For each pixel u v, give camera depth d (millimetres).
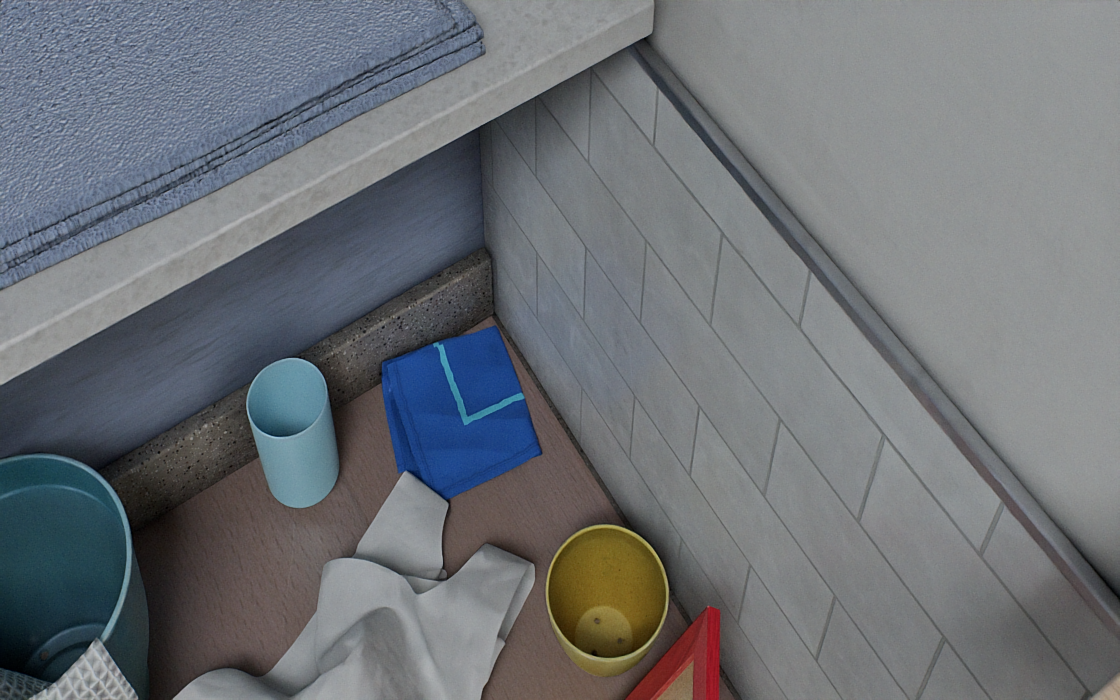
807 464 771
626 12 697
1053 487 584
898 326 648
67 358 953
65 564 997
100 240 602
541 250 1046
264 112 621
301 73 636
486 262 1161
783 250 708
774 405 781
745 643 955
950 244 588
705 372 852
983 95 535
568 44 683
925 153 581
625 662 948
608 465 1085
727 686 1009
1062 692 622
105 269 596
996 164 542
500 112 679
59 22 662
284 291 1052
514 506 1098
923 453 656
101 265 597
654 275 869
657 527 1033
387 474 1116
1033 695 644
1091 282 517
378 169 648
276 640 1029
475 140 1086
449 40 668
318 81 633
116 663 877
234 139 616
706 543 954
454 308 1170
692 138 755
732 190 735
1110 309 513
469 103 661
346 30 654
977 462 612
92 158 603
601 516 1092
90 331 596
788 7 635
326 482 1076
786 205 702
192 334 1017
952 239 586
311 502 1078
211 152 614
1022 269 551
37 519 967
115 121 618
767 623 906
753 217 724
